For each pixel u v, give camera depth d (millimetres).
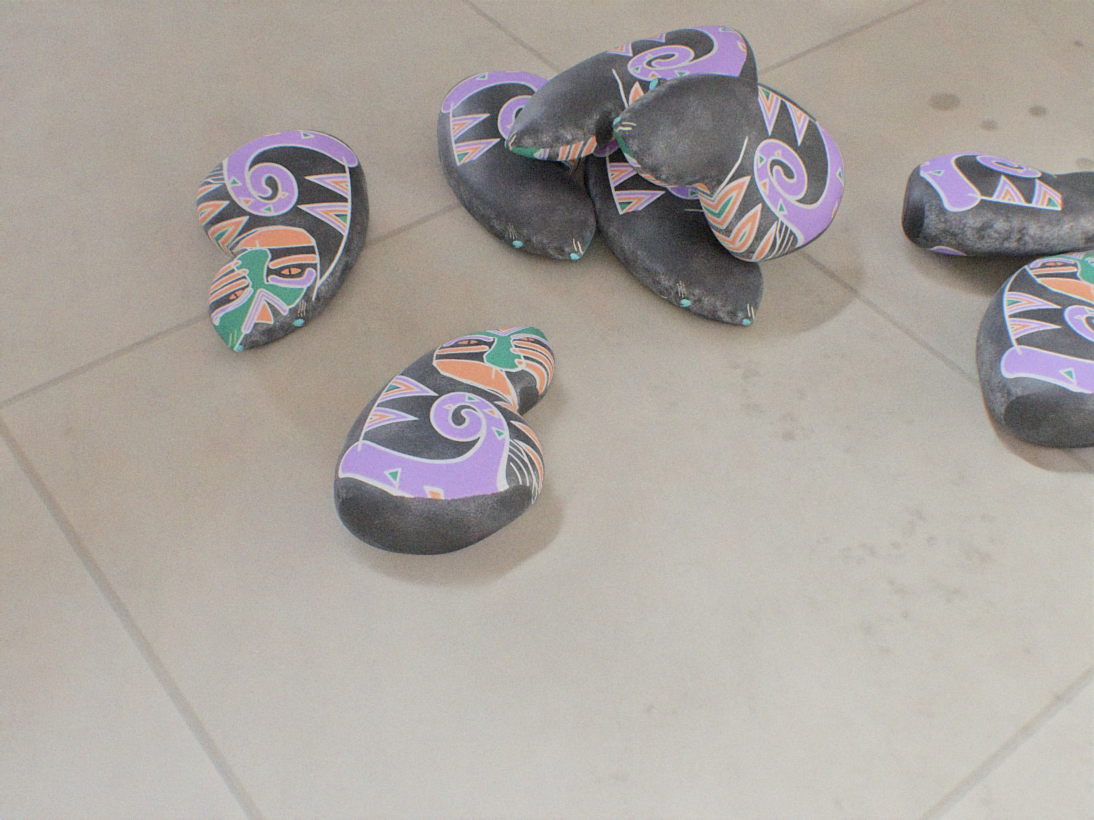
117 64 587
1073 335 446
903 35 643
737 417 457
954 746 372
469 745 364
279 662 379
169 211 518
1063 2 674
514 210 495
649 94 438
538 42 620
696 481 435
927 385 473
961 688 385
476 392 419
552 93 490
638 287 502
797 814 355
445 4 639
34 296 480
